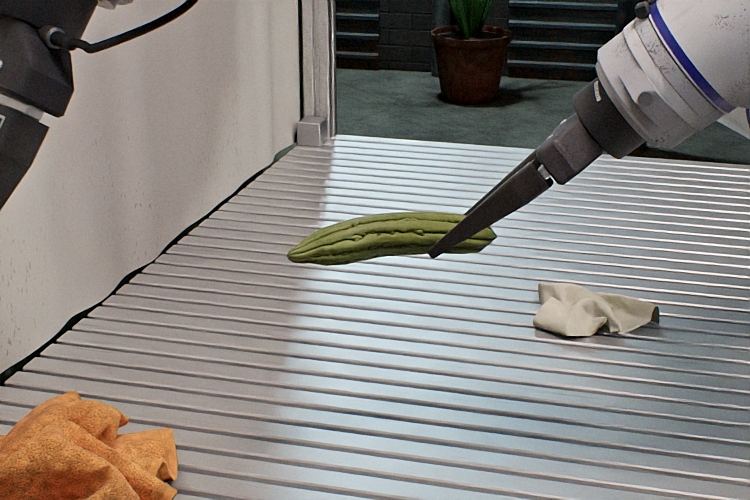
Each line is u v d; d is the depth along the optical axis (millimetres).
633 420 1139
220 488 1032
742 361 1253
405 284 1438
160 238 1528
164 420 1140
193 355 1265
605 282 1443
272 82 1871
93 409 1015
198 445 1098
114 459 958
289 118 1950
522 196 993
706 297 1412
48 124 1266
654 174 1824
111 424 1021
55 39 664
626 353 1269
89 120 1332
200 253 1530
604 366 1242
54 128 1281
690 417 1146
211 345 1292
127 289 1425
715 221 1636
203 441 1104
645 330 1321
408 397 1181
